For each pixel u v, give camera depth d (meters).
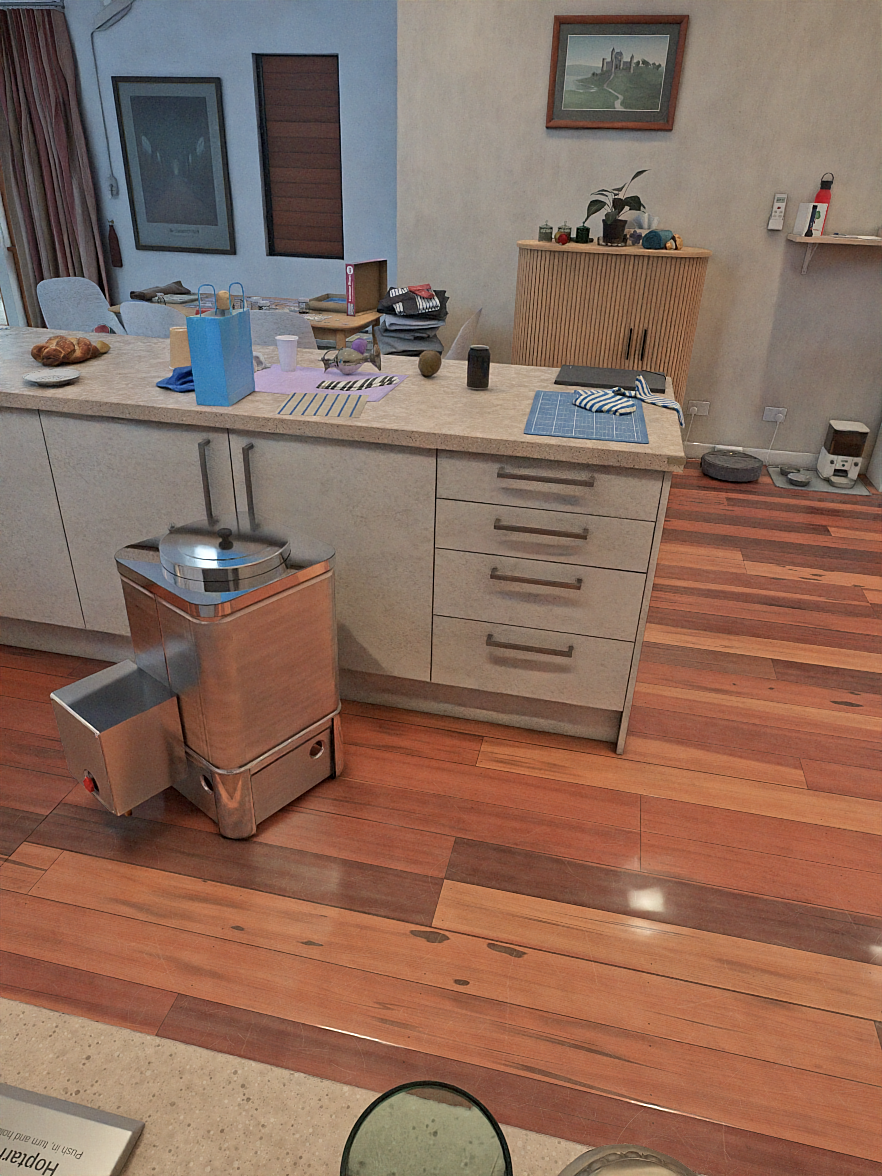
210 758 1.781
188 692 1.735
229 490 2.097
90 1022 0.557
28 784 2.038
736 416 4.501
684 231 4.131
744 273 4.160
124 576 1.740
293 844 1.883
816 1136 1.337
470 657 2.174
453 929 1.684
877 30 3.590
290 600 1.729
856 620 2.952
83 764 1.777
